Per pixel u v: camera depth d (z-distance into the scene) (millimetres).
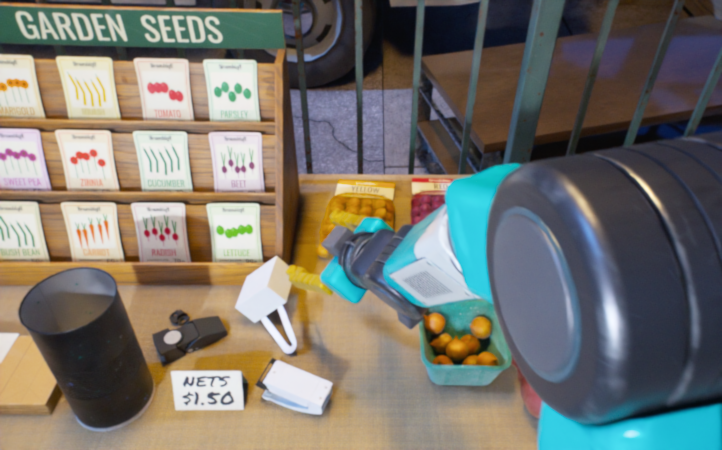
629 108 2010
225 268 972
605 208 202
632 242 196
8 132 961
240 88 967
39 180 988
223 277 985
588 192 206
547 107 2022
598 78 2162
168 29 957
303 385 810
